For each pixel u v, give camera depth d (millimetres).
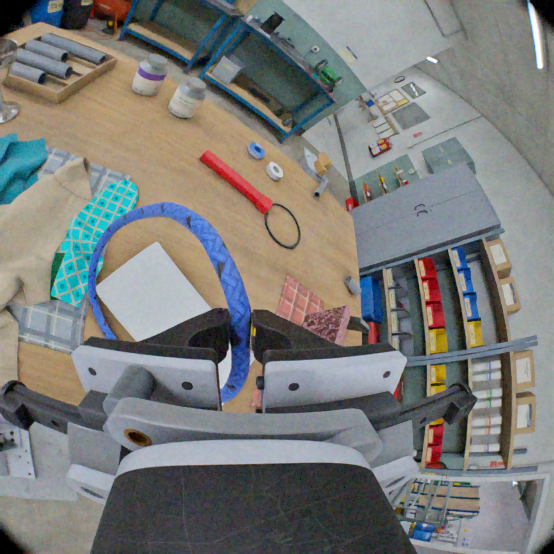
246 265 432
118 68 263
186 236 351
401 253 1976
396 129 2959
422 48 1154
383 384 57
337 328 398
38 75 110
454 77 1722
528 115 790
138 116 305
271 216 522
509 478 666
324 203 746
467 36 771
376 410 50
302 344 82
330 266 658
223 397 140
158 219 318
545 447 560
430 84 2517
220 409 56
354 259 801
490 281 1404
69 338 186
